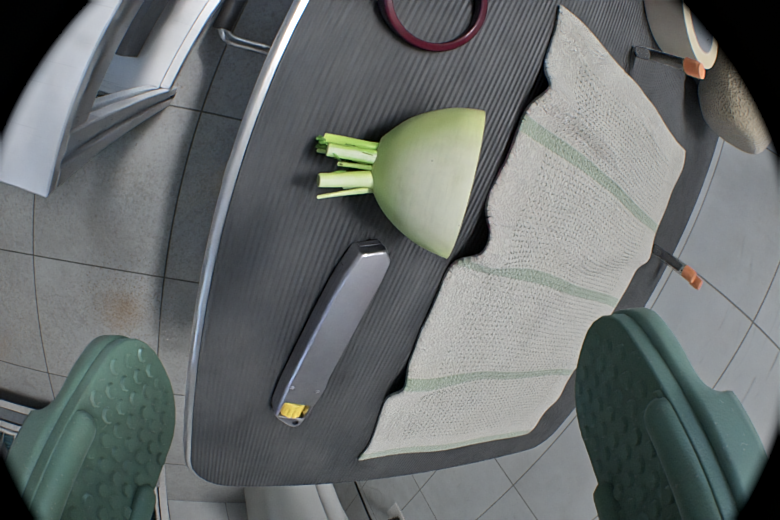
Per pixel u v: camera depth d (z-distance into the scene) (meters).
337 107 0.194
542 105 0.224
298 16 0.157
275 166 0.199
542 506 0.683
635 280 0.438
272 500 1.111
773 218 0.337
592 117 0.246
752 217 0.380
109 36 0.131
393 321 0.298
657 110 0.286
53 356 0.748
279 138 0.191
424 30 0.182
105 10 0.108
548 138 0.252
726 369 0.411
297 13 0.155
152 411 0.066
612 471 0.050
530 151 0.251
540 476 0.710
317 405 0.319
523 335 0.374
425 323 0.308
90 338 0.786
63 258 0.651
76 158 0.183
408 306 0.296
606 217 0.332
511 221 0.280
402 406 0.357
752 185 0.373
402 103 0.206
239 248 0.217
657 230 0.401
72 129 0.154
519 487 0.750
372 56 0.183
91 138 0.216
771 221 0.341
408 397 0.345
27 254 0.587
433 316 0.304
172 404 0.074
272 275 0.236
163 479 0.802
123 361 0.058
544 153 0.258
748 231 0.389
